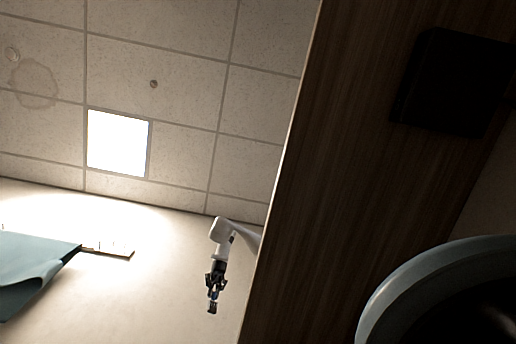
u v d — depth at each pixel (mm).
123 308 1328
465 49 458
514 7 483
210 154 2320
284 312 706
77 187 2435
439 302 278
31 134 2290
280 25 2003
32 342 1082
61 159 2355
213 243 2070
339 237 634
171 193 2438
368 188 595
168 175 2385
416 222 619
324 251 647
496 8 484
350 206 609
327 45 507
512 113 535
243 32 2022
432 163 575
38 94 2186
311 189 598
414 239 633
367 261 654
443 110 490
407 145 564
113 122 2245
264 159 2325
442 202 603
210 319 1371
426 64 467
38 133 2286
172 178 2393
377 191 597
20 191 2236
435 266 283
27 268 1311
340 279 671
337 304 695
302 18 1987
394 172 583
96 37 2048
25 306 1230
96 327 1201
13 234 1536
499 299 266
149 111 2214
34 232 1730
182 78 2130
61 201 2215
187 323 1320
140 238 1936
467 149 565
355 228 626
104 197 2442
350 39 504
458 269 272
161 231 2084
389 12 489
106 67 2114
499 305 255
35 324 1157
